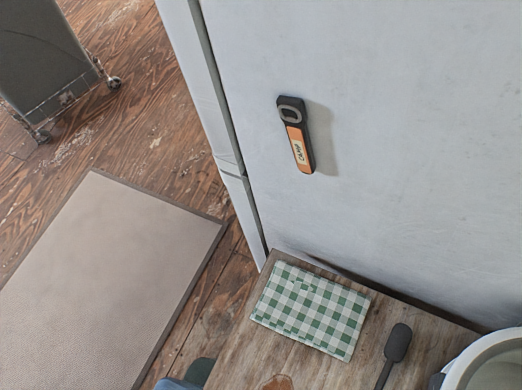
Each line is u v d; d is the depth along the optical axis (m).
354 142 0.492
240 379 0.776
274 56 0.429
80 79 2.143
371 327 0.796
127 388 1.621
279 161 0.612
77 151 2.178
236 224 1.901
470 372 0.600
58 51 1.968
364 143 0.485
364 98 0.423
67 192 2.068
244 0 0.384
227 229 1.894
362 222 0.659
